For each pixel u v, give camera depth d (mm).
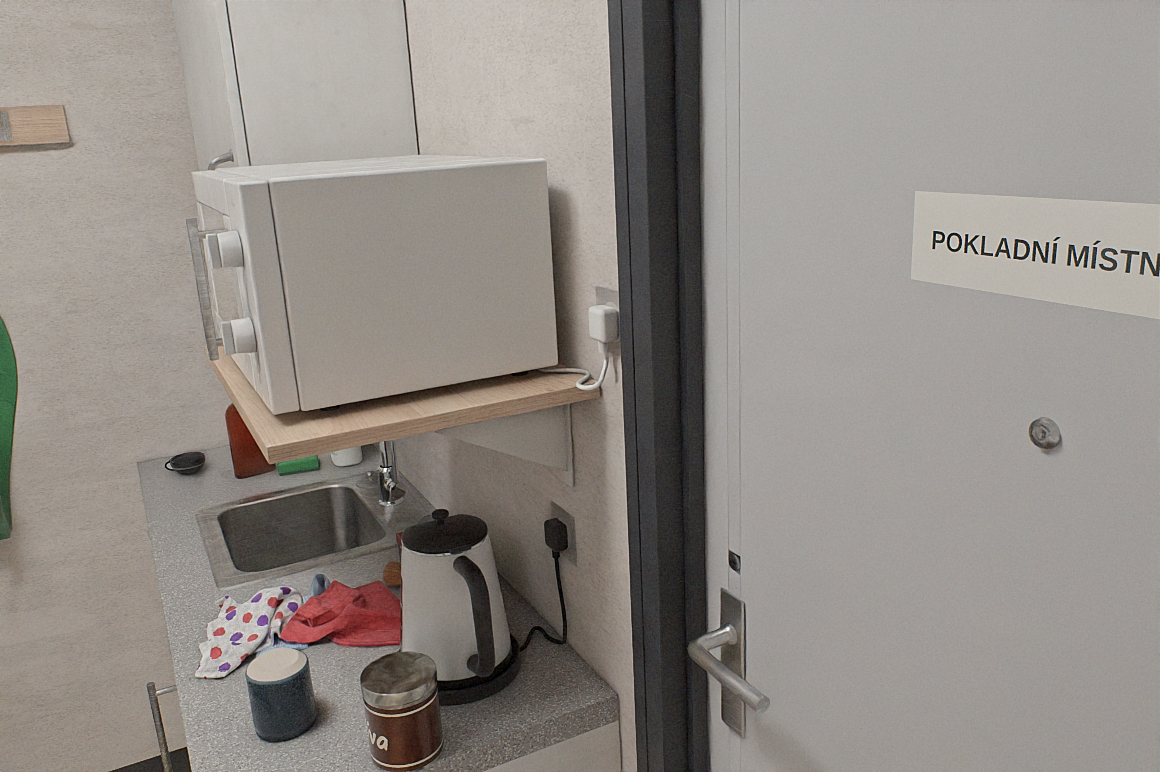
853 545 863
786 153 851
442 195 1052
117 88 2069
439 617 1230
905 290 753
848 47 762
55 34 1993
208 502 1986
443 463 1803
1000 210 660
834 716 934
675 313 1012
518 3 1165
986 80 653
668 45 934
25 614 2227
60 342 2131
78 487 2218
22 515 2175
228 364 1323
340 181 996
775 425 937
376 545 1733
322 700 1273
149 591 2351
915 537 791
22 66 1978
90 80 2042
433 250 1062
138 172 2126
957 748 790
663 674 1124
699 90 952
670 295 1004
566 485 1293
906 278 750
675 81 944
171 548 1772
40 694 2285
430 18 1447
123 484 2264
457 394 1116
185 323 2246
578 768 1249
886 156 746
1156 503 596
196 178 1297
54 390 2147
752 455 981
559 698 1249
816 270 843
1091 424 627
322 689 1298
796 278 869
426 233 1054
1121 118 573
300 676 1186
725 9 894
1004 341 677
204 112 1734
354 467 2147
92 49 2030
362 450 2258
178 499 2012
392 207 1029
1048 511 669
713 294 993
